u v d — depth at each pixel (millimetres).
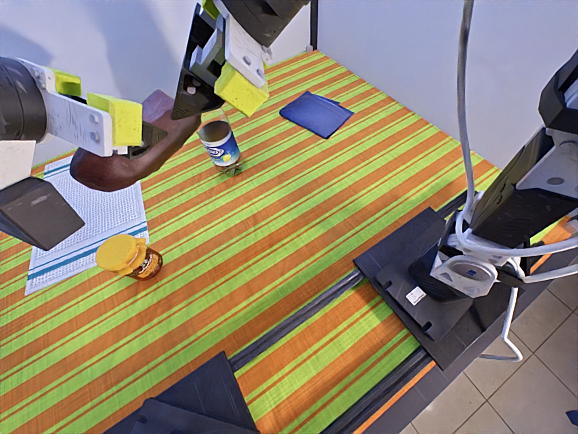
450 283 308
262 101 154
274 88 739
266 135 629
